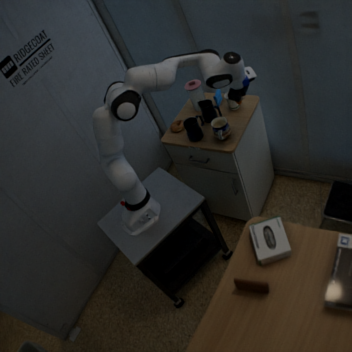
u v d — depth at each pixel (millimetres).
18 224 1648
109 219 1713
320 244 1038
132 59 2101
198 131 1693
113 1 1753
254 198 2013
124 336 1910
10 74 1467
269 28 1461
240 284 1005
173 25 1727
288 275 1013
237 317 981
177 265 1803
